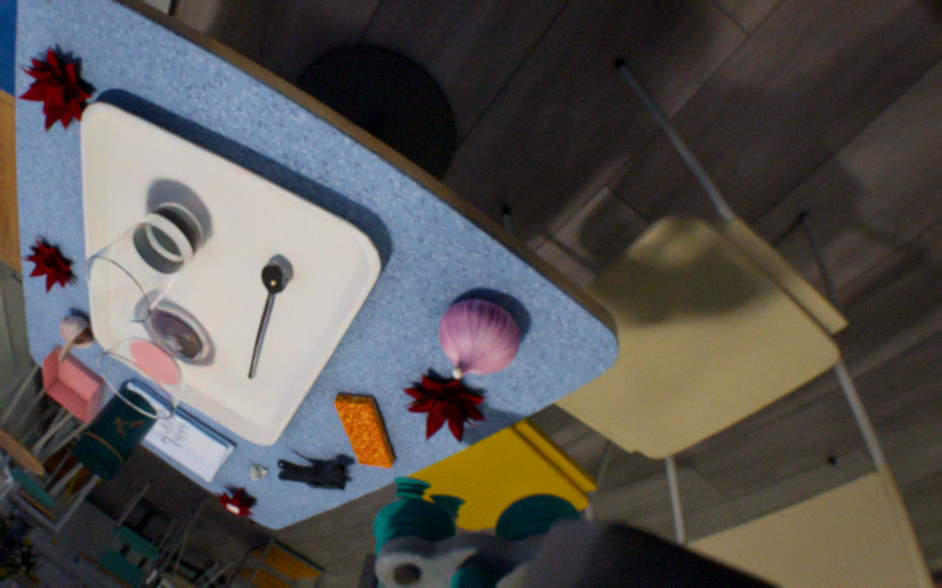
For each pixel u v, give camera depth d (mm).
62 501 5315
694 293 517
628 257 543
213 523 3713
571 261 1059
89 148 446
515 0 796
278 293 454
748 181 737
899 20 430
